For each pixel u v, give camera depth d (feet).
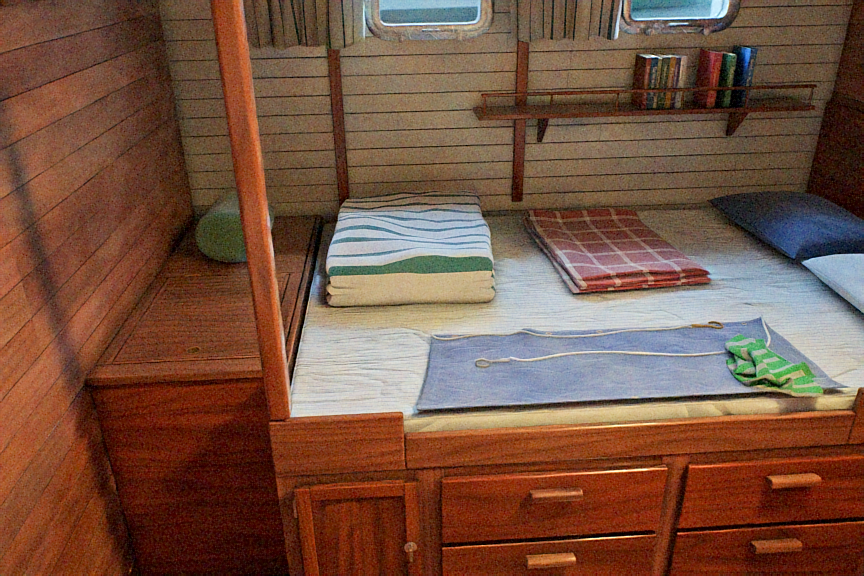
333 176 9.101
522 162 9.143
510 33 8.479
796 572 6.132
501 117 8.340
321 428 5.197
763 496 5.715
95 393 5.847
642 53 8.575
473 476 5.474
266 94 8.599
